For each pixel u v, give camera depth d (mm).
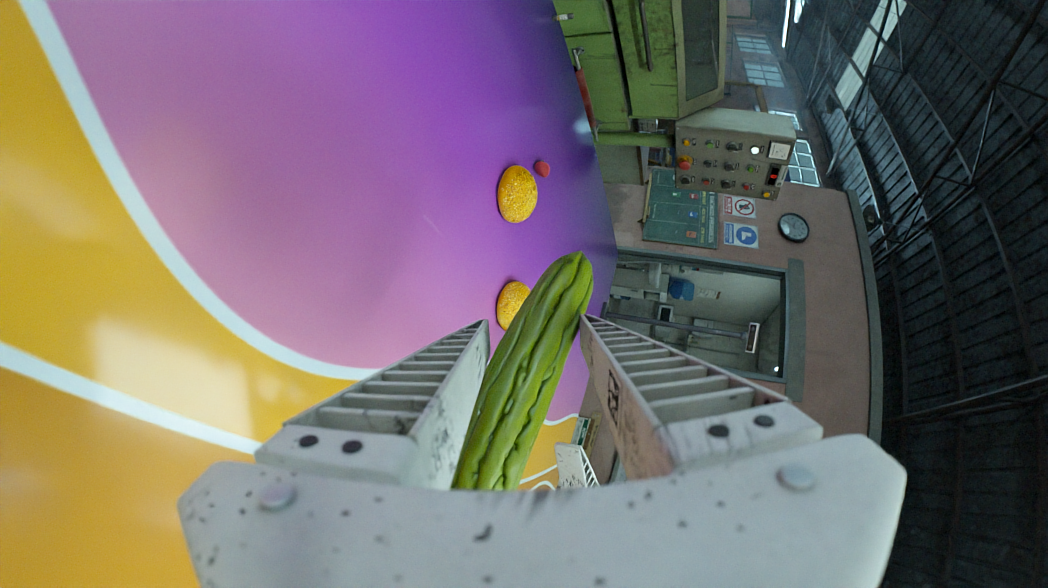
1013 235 1470
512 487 133
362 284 254
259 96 144
